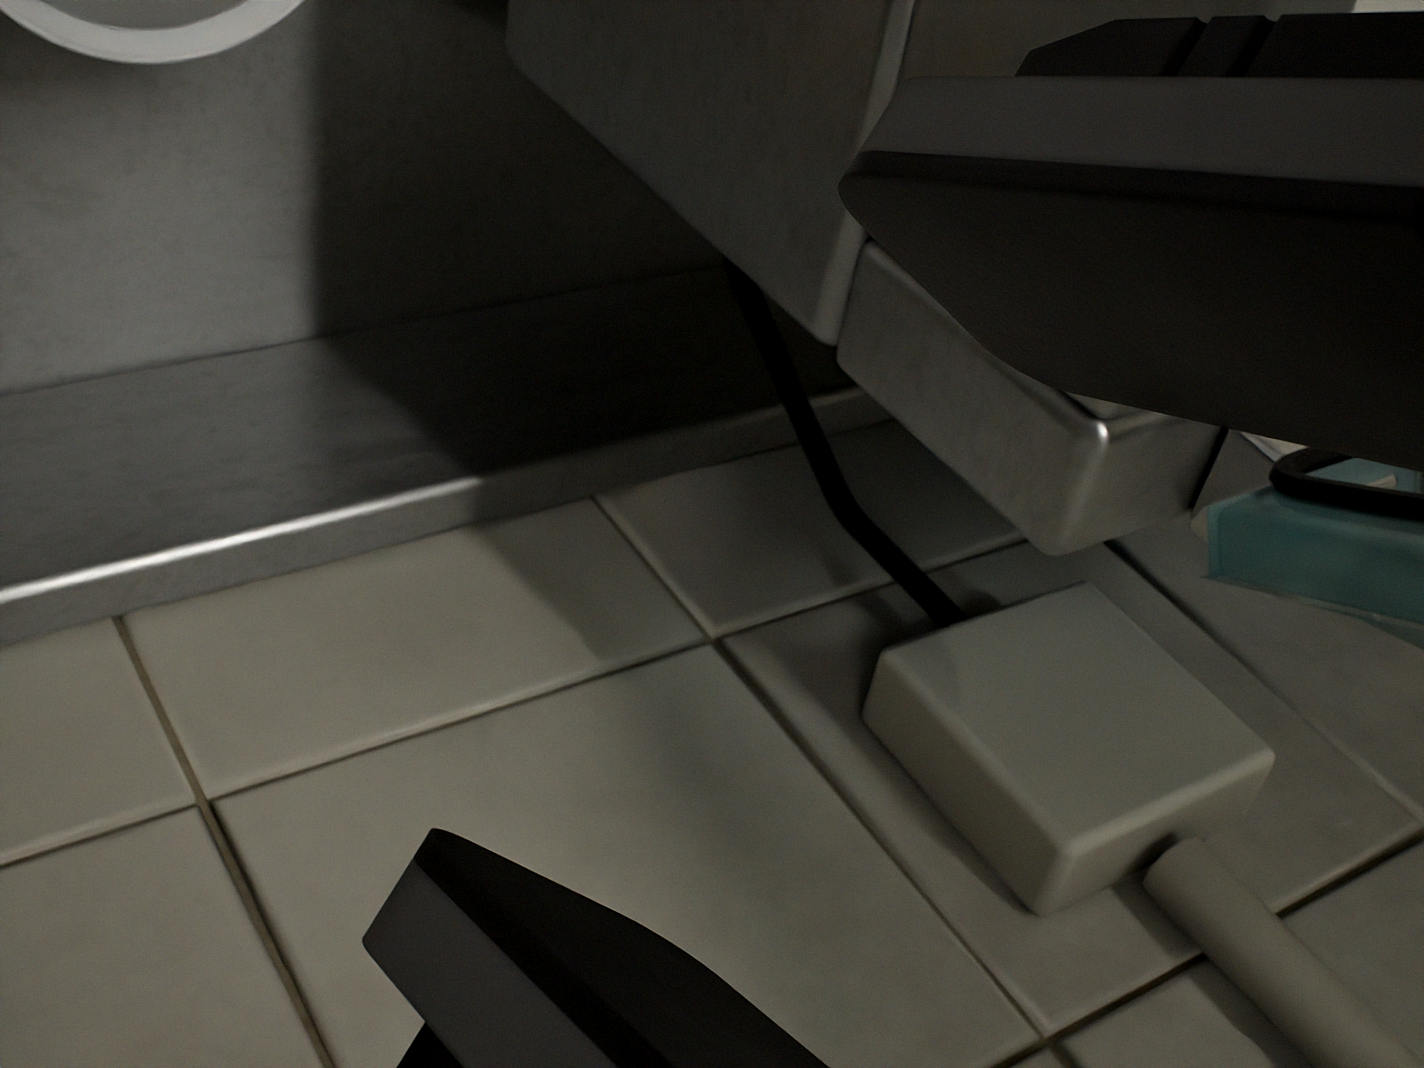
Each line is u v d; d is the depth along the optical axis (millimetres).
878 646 470
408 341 520
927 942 387
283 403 483
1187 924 391
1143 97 71
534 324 539
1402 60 66
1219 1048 375
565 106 437
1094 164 71
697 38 372
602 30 408
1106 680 426
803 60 340
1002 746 401
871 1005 371
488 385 507
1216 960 385
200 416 472
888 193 83
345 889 374
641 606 469
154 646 426
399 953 77
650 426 503
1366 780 456
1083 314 83
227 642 431
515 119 504
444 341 523
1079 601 451
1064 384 95
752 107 360
